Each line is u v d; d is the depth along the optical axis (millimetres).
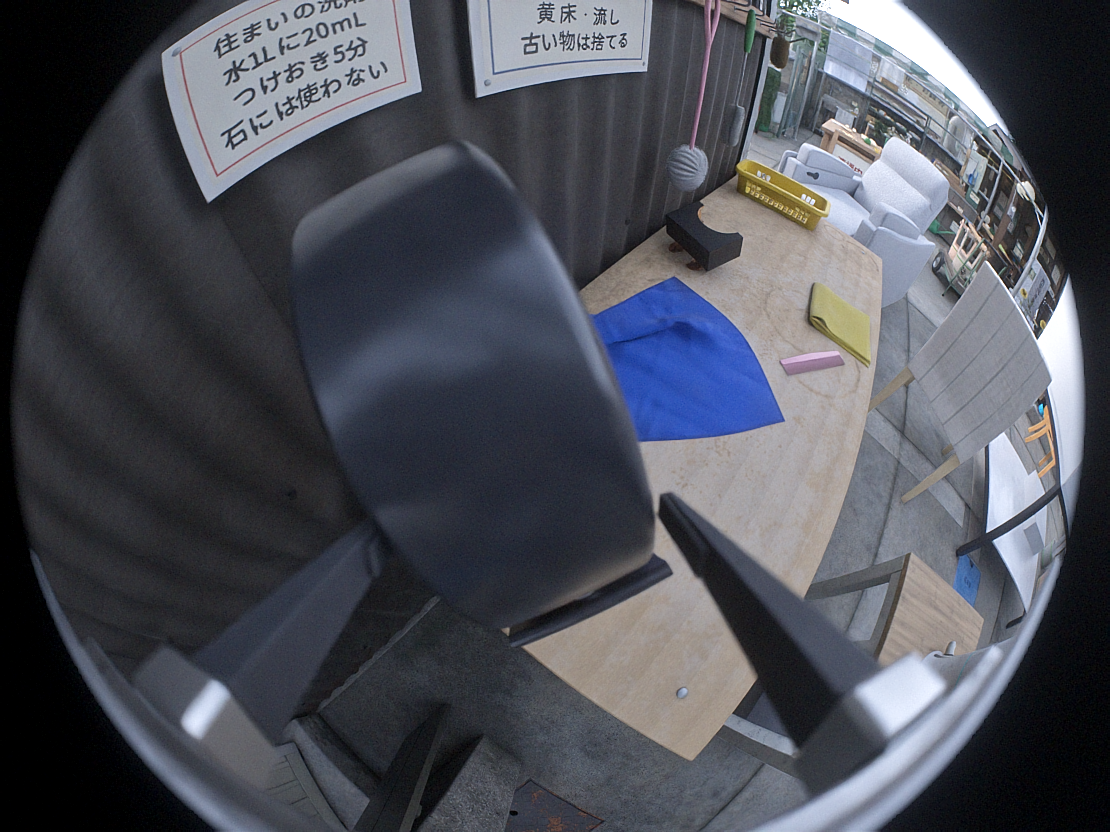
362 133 191
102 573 124
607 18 234
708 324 508
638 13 248
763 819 489
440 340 65
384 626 784
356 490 65
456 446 67
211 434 220
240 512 288
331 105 153
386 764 691
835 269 640
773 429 441
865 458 1187
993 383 571
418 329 65
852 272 642
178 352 175
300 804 376
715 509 392
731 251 559
